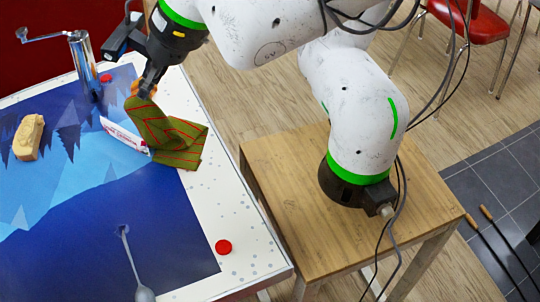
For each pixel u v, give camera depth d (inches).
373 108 27.34
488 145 77.73
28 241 28.87
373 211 31.92
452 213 33.68
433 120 81.40
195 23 23.67
